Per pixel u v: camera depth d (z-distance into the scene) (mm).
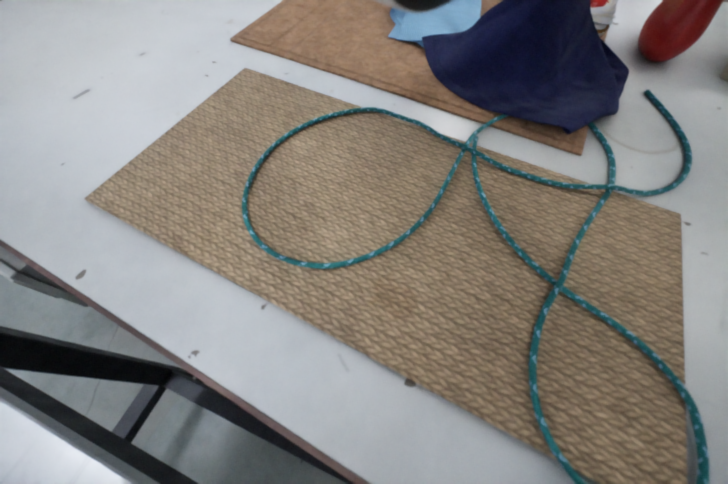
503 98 313
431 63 345
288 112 301
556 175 259
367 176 259
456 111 306
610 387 177
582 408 171
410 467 161
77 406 840
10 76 339
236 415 648
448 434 169
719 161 274
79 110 310
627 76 323
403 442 167
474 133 280
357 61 350
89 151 280
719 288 212
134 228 237
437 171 262
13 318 964
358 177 258
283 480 758
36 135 291
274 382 182
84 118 303
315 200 246
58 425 211
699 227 238
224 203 244
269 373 185
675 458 160
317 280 211
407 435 169
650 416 169
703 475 155
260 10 417
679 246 224
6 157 276
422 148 276
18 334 389
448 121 301
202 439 801
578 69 315
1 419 204
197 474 764
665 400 173
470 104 311
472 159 264
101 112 308
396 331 193
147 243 231
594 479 155
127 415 648
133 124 299
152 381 647
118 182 256
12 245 230
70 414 241
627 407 172
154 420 823
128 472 194
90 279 216
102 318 964
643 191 247
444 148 276
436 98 316
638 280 211
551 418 169
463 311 200
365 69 342
